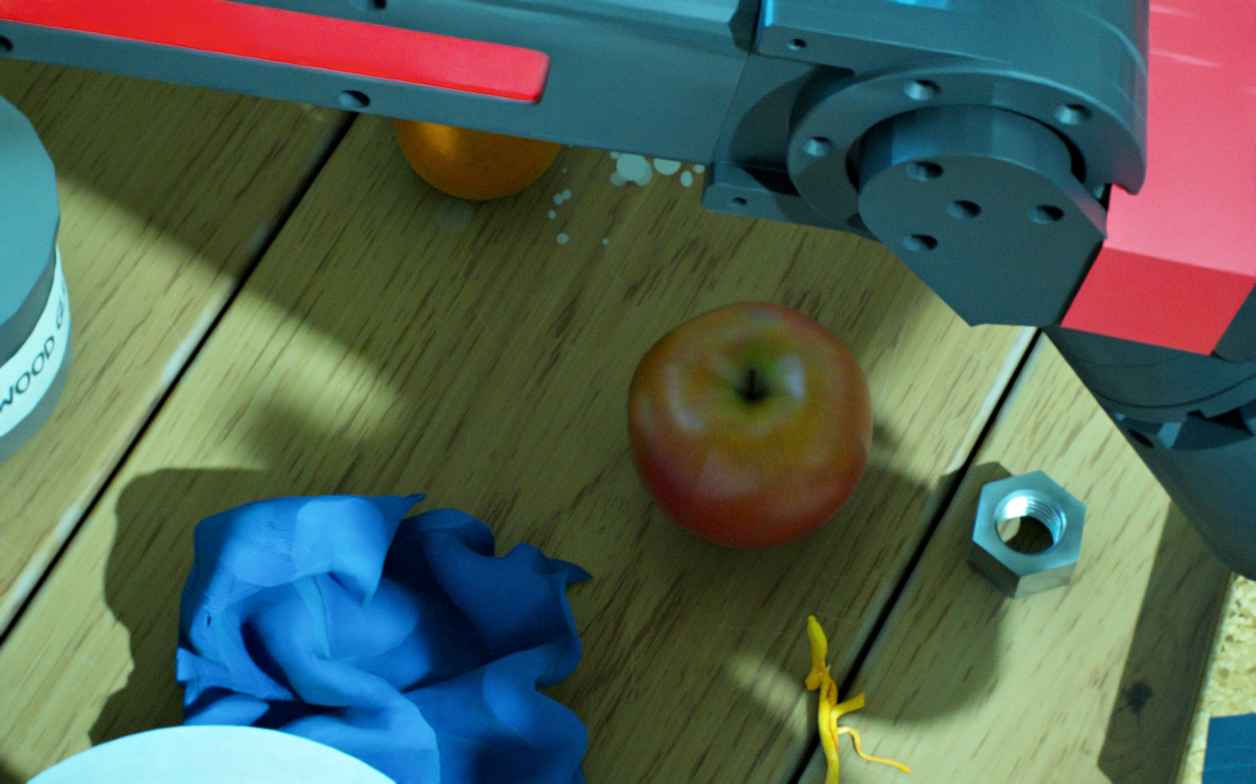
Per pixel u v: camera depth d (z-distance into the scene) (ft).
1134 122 1.785
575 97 1.824
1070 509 3.111
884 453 3.193
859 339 3.249
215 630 2.982
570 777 2.984
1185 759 2.960
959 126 1.774
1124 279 1.859
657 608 3.115
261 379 3.216
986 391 3.226
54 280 3.055
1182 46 1.872
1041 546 3.152
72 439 3.182
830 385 2.993
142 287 3.259
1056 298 1.894
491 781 3.016
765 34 1.741
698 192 3.321
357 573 2.982
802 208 1.895
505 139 3.172
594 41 1.773
